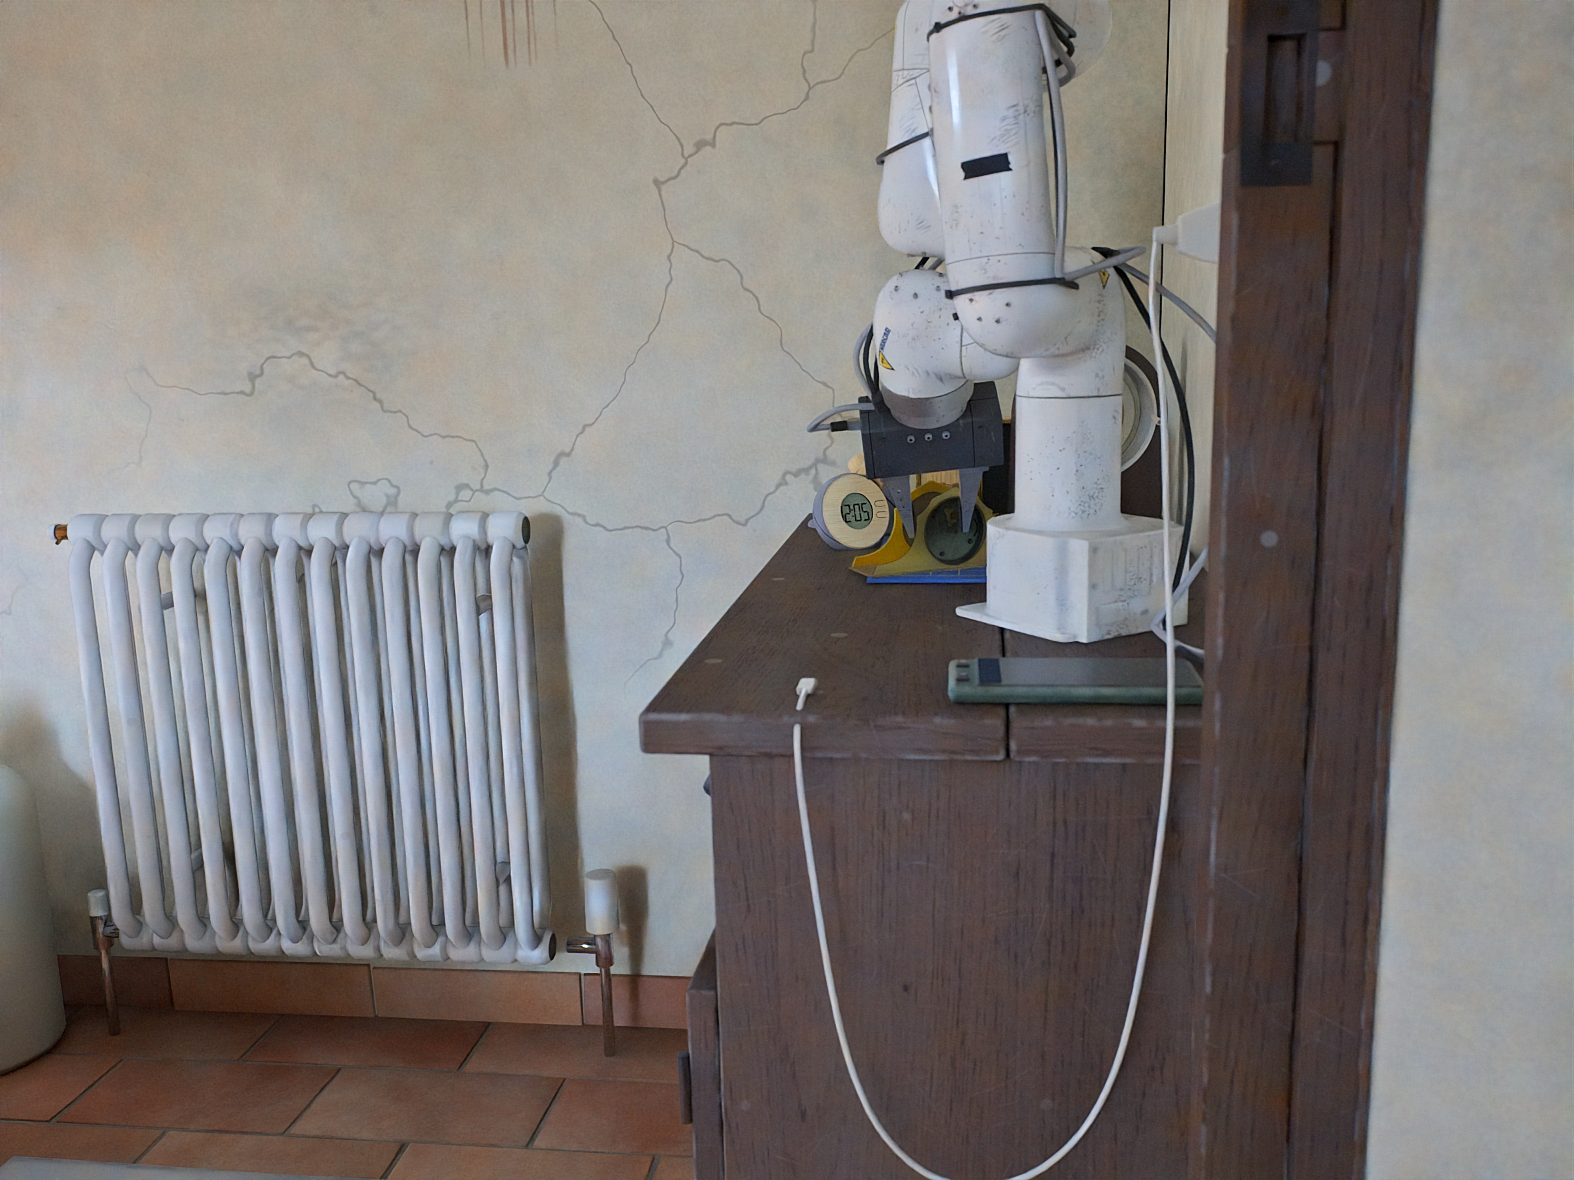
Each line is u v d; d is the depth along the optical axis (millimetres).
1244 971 765
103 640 1912
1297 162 679
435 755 1737
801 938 888
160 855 1921
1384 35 650
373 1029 1933
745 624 1098
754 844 880
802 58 1642
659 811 1857
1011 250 928
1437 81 652
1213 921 762
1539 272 662
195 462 1843
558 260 1726
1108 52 1597
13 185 1799
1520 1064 740
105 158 1776
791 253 1688
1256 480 712
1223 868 755
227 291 1790
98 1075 1835
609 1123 1692
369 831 1775
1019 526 1061
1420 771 716
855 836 870
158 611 1757
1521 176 655
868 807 865
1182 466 1468
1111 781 841
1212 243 820
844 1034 873
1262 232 688
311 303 1779
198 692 1767
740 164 1675
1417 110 655
